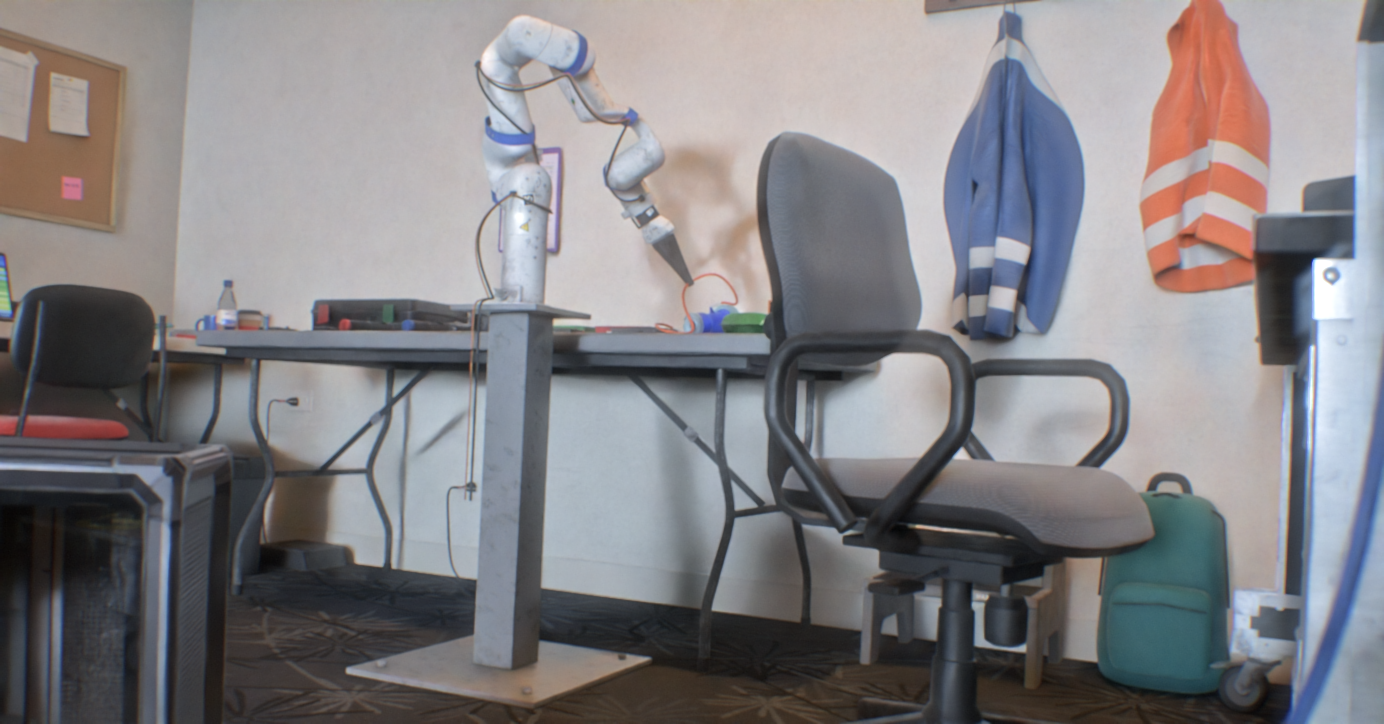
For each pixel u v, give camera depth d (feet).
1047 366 5.926
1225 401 8.629
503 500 7.750
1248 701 7.393
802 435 10.232
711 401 10.674
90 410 13.258
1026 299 9.249
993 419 9.445
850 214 5.772
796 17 10.410
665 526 10.857
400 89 12.619
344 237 12.931
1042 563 5.235
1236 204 8.203
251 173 13.685
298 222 13.281
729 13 10.734
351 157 12.926
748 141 10.592
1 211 12.115
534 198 7.797
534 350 7.799
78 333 9.693
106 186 13.300
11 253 12.300
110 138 13.317
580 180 11.456
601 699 7.159
